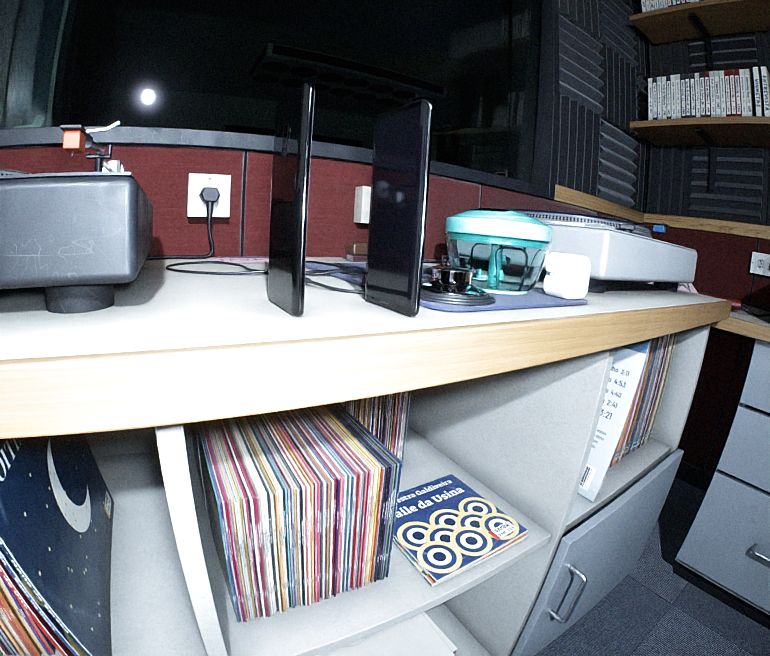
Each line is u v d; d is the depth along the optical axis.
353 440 0.459
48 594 0.231
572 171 1.153
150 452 0.681
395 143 0.287
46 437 0.351
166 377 0.181
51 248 0.206
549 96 1.036
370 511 0.414
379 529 0.430
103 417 0.169
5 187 0.183
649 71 1.303
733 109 0.880
